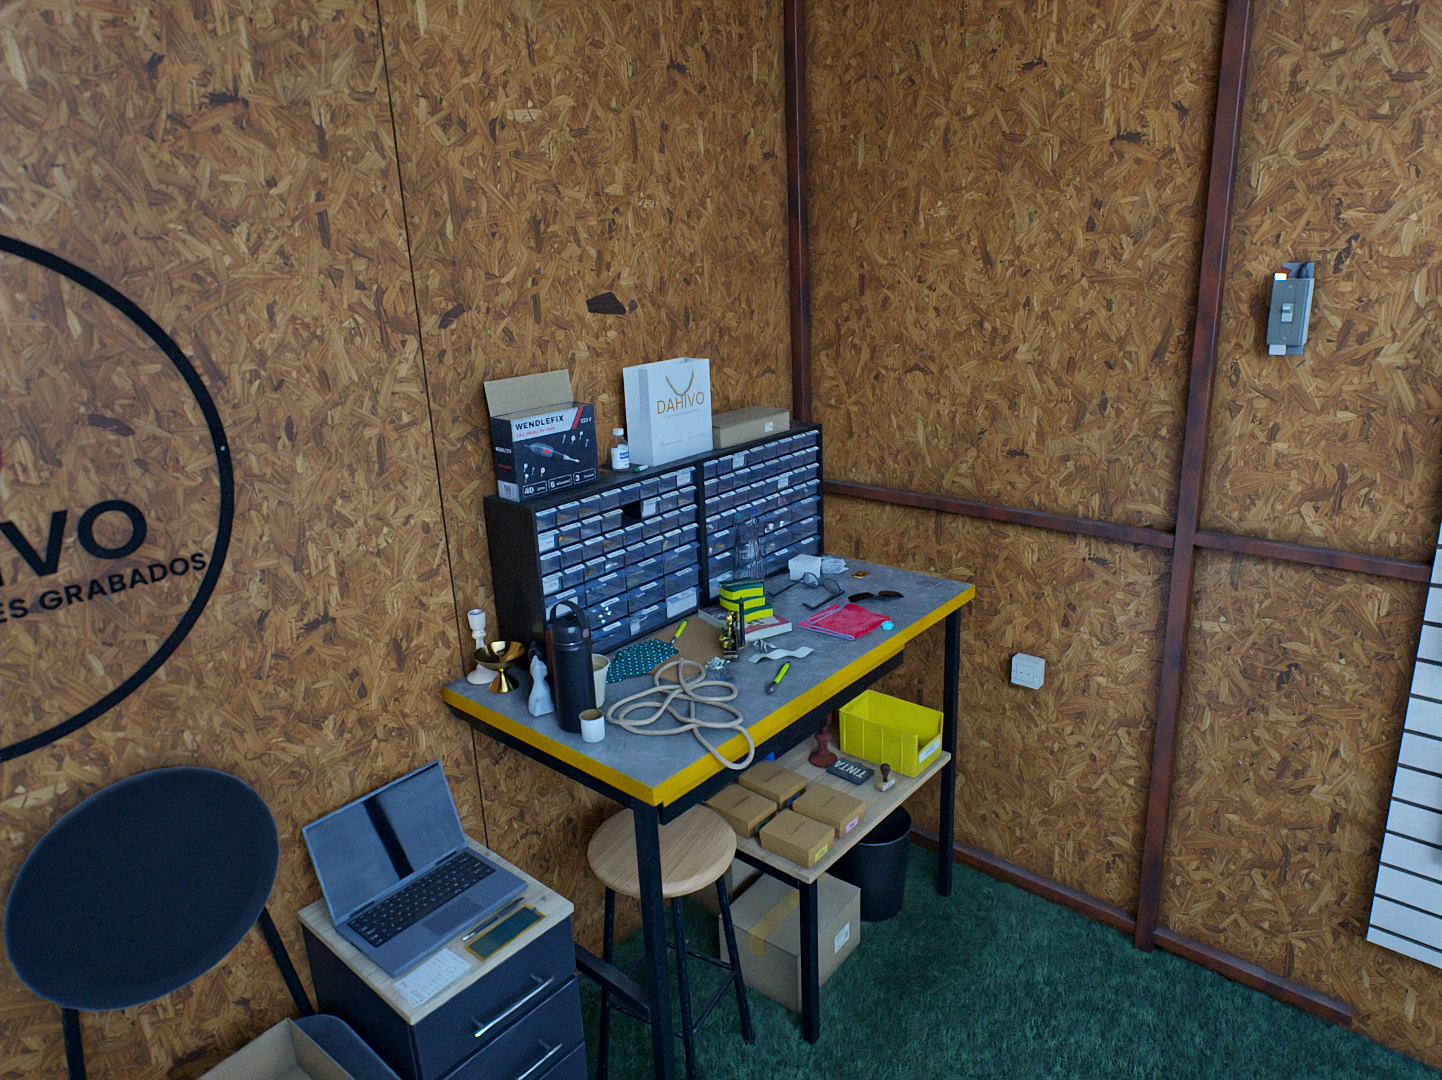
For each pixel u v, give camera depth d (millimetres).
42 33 1285
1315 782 2057
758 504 2443
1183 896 2325
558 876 2292
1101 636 2305
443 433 1859
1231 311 1945
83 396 1385
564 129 1965
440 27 1720
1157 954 2383
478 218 1843
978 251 2278
